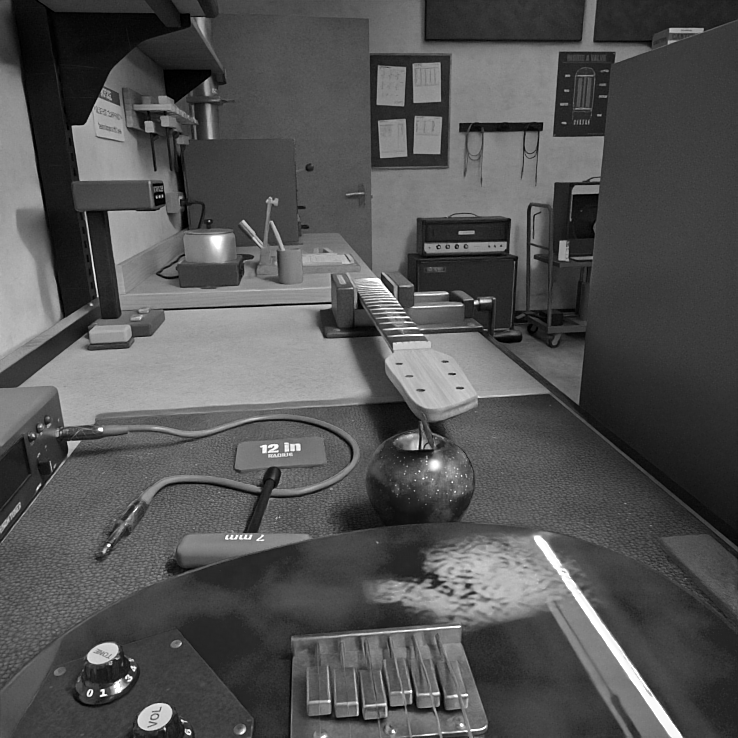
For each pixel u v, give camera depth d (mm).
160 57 2032
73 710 242
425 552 343
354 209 4112
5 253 950
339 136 3955
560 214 4221
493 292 4272
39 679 260
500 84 4378
